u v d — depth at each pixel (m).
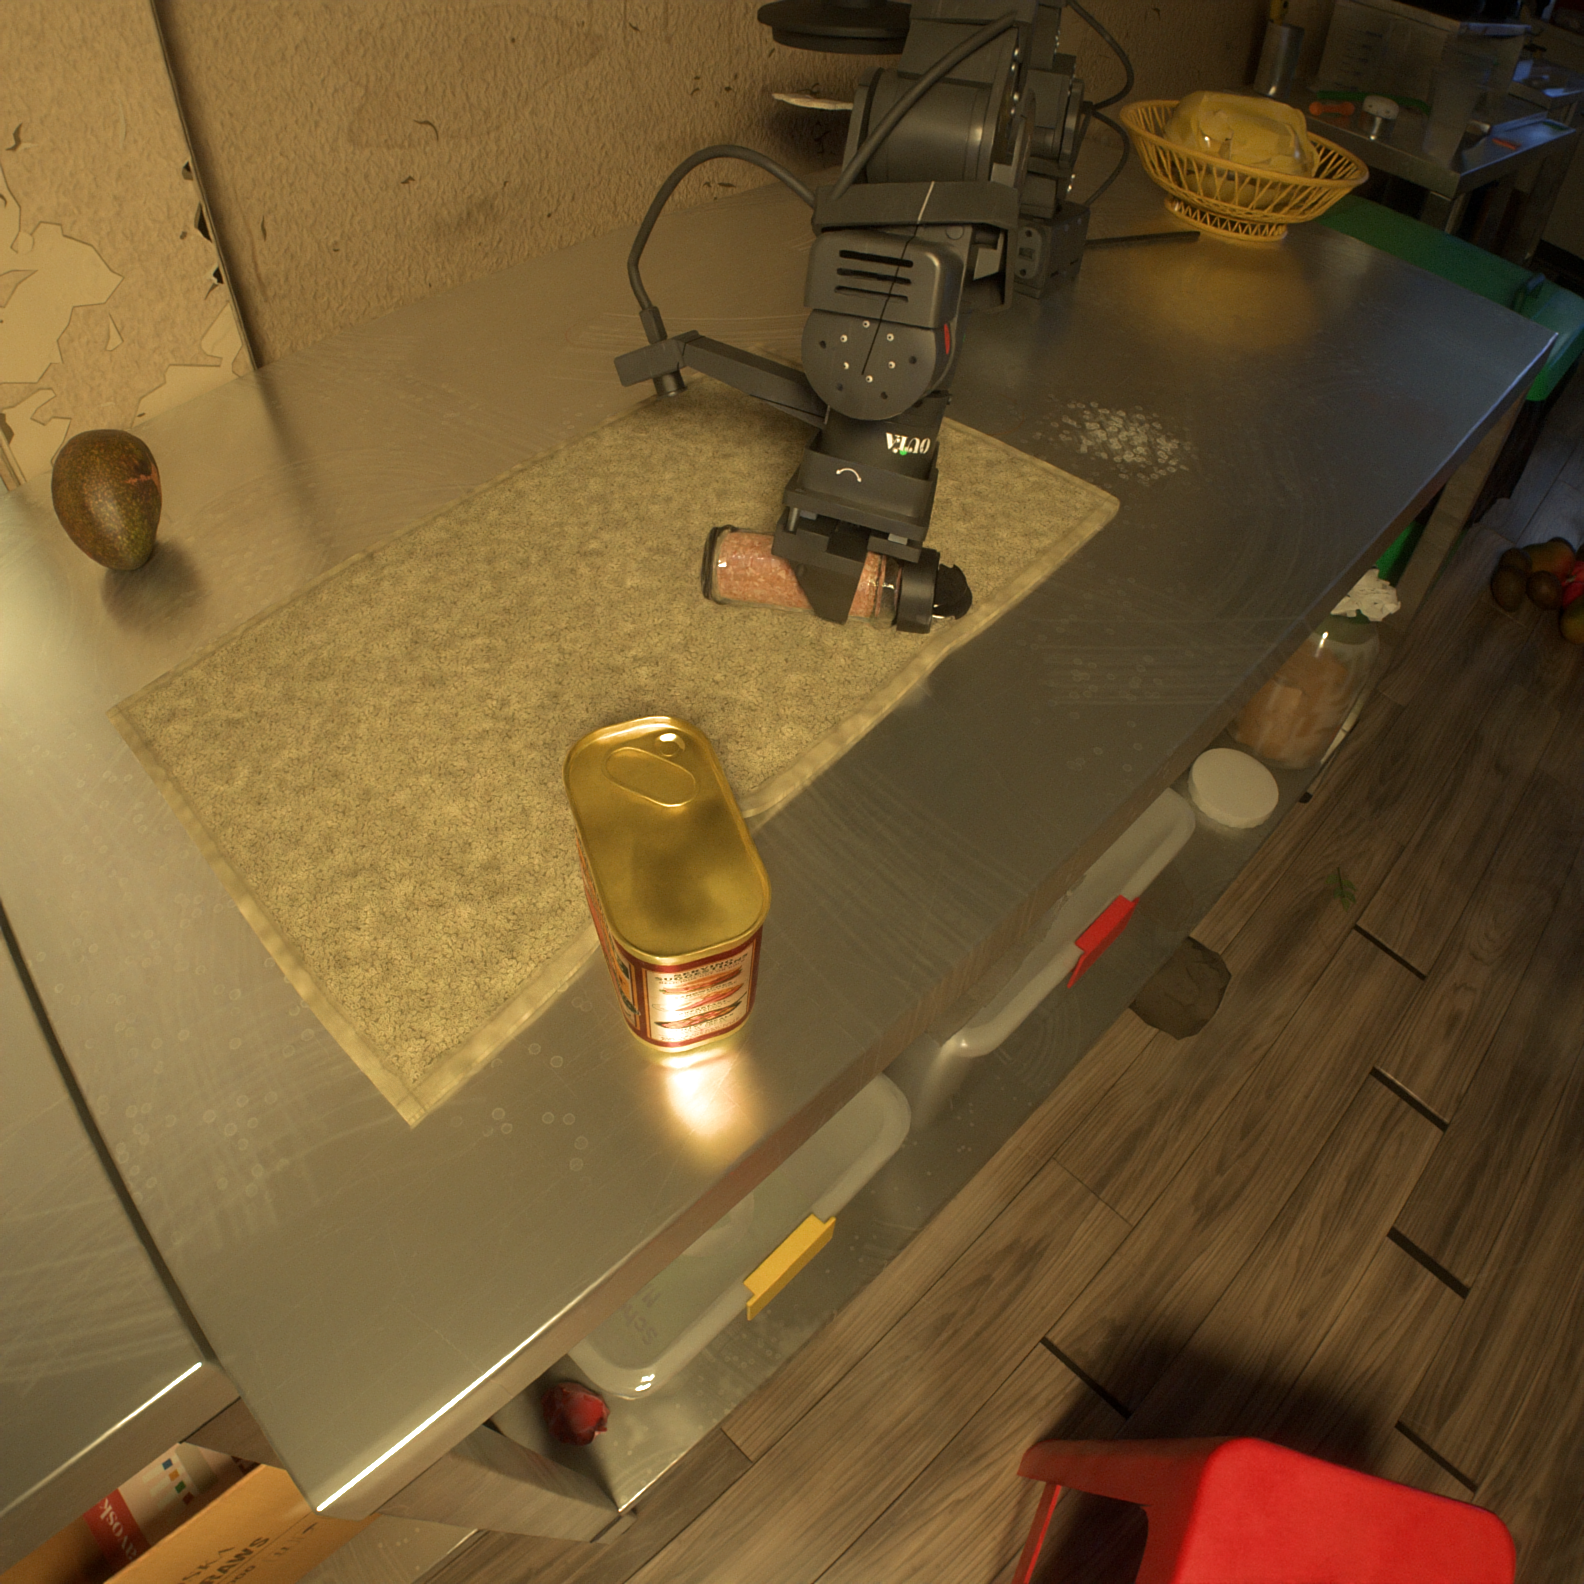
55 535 0.635
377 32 0.768
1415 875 1.443
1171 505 0.645
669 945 0.339
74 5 0.514
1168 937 1.178
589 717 0.512
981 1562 0.904
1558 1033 1.264
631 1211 0.363
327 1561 0.758
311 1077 0.392
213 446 0.699
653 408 0.703
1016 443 0.687
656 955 0.333
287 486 0.658
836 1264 0.947
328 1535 0.725
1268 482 0.670
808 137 1.189
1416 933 1.377
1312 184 0.877
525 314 0.820
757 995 0.420
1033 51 0.687
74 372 0.674
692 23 0.975
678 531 0.609
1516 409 0.973
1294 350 0.815
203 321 0.728
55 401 0.676
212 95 0.707
